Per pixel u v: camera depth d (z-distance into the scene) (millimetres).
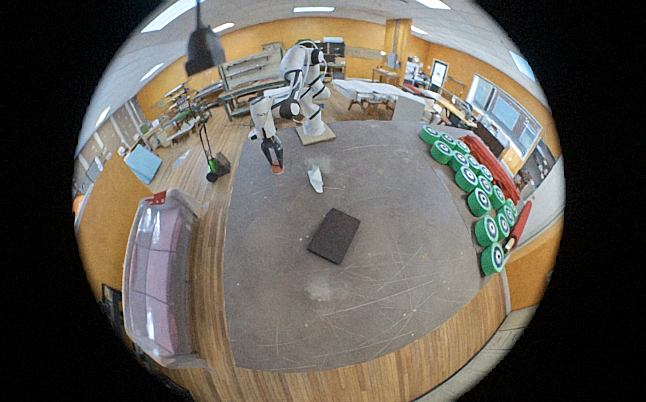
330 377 681
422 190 849
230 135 2962
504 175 933
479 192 708
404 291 527
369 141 1142
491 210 697
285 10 1952
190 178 2240
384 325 446
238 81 2993
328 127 1272
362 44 4005
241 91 2838
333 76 4833
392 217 755
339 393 525
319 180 862
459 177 838
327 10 2198
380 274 591
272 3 1326
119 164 921
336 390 558
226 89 3058
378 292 543
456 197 801
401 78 3380
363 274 599
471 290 428
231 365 665
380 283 567
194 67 87
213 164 2225
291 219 774
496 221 558
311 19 2984
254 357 354
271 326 465
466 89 2996
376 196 837
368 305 513
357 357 365
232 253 662
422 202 797
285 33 3359
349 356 372
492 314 569
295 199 844
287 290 569
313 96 900
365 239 696
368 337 422
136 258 731
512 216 517
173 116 3164
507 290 606
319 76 778
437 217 730
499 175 856
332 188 880
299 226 750
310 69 713
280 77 2937
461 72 2777
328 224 717
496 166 962
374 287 559
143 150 2124
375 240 690
